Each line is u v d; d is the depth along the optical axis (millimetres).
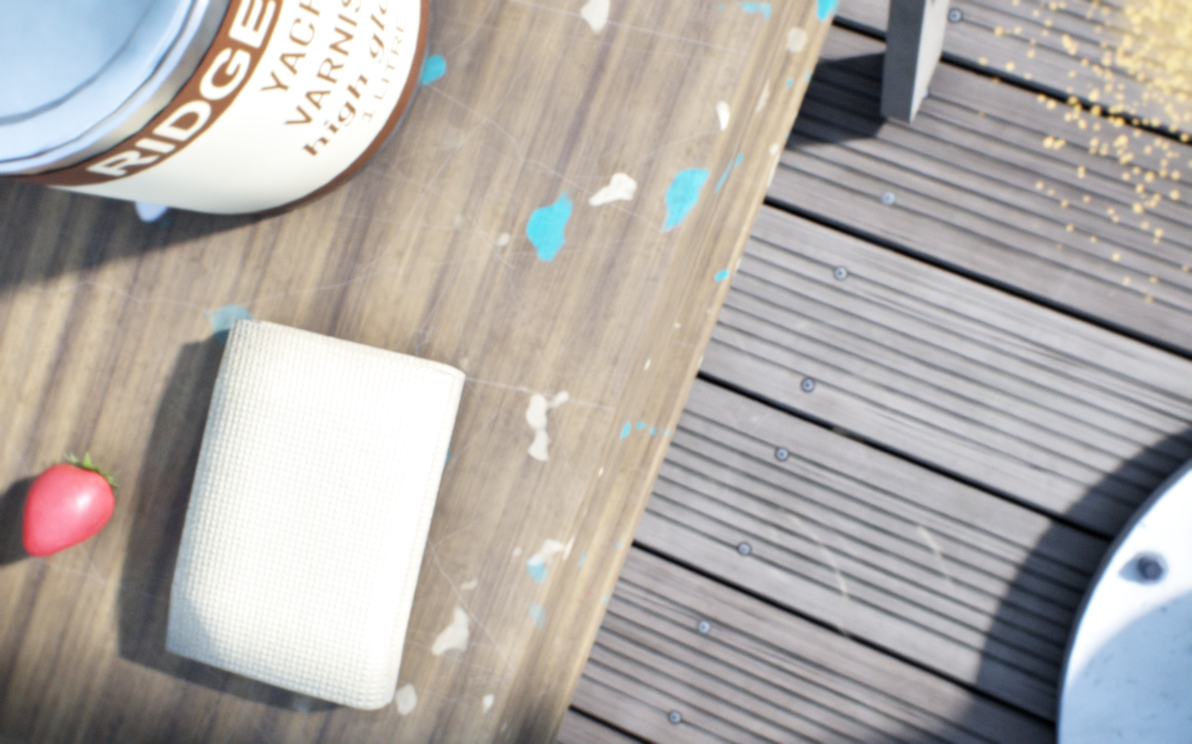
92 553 447
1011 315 1152
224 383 409
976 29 1150
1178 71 1117
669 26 399
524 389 412
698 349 938
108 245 442
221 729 439
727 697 1216
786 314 1194
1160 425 1129
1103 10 1127
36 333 449
